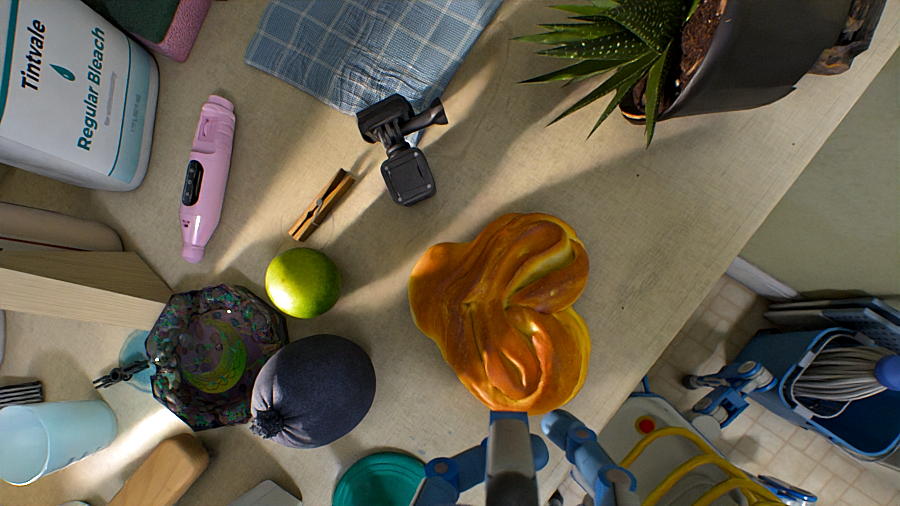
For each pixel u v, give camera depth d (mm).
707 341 1112
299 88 322
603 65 245
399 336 311
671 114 229
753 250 934
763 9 187
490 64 298
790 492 873
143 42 333
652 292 280
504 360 251
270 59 325
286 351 248
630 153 282
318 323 322
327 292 279
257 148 330
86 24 280
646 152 280
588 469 185
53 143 274
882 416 873
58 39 265
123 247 353
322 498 323
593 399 287
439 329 264
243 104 332
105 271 298
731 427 1103
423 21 305
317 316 322
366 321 315
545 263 256
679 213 277
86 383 360
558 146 290
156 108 346
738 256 994
